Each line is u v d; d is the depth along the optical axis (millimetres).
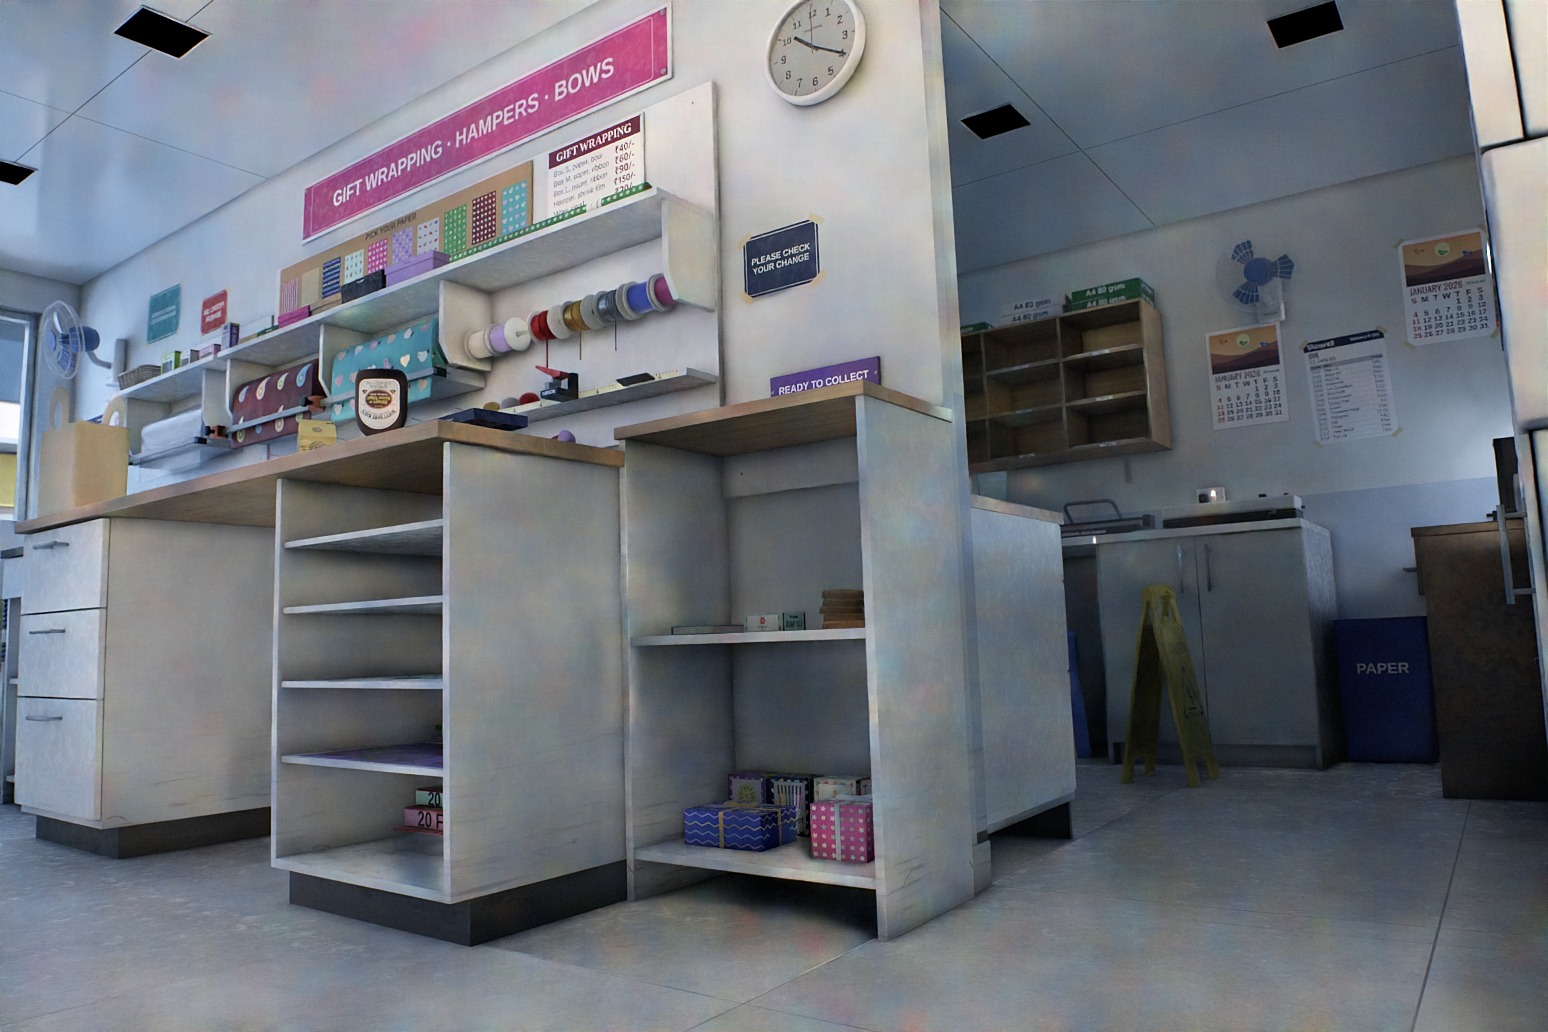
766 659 2346
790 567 2329
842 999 1464
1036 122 3638
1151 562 3846
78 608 2690
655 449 2256
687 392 2520
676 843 2138
